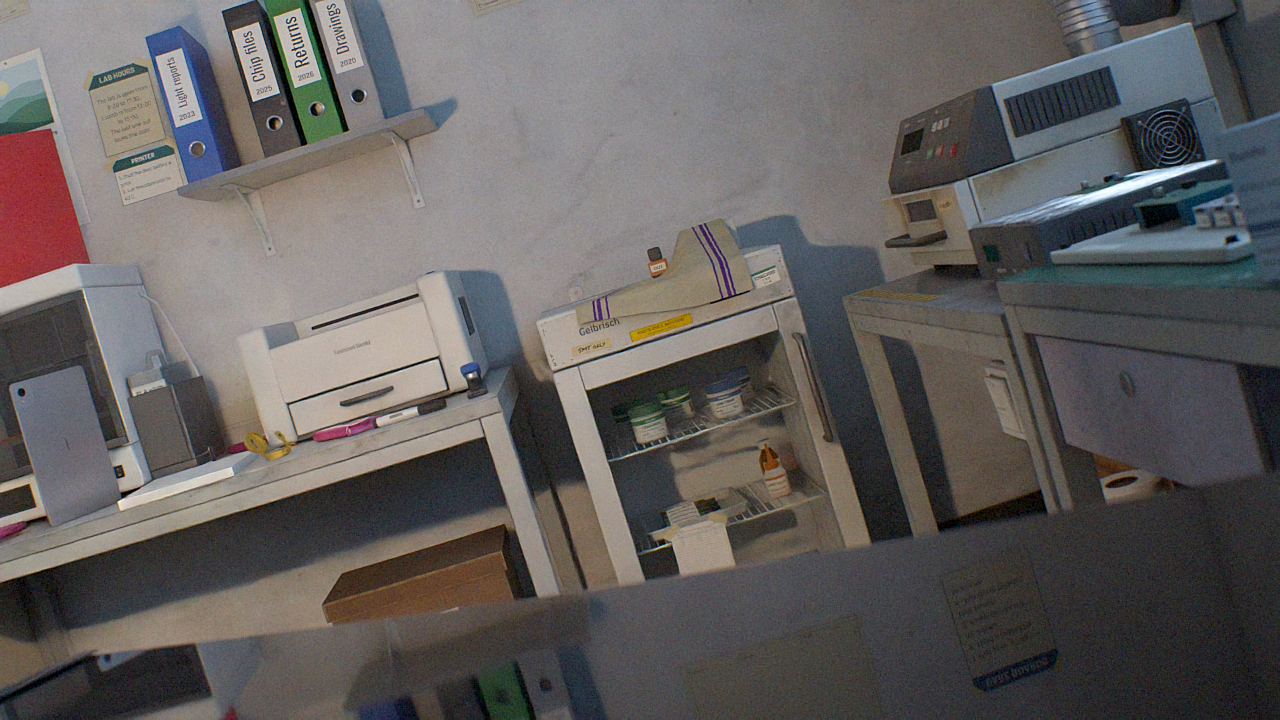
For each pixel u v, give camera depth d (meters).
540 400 3.066
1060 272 1.400
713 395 2.727
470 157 3.073
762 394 2.887
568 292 3.062
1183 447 1.147
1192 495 0.570
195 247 3.085
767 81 3.060
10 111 3.093
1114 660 0.429
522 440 3.010
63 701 0.886
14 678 2.873
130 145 3.087
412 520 3.070
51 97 3.091
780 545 2.991
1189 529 0.529
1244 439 1.024
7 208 2.766
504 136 3.072
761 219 3.058
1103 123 1.931
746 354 2.995
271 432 2.621
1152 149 1.907
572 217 3.067
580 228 3.066
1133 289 1.142
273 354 2.624
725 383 2.716
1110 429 1.314
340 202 3.079
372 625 0.846
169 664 0.909
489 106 3.073
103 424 2.884
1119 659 0.429
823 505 2.774
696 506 2.821
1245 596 0.442
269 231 3.078
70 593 3.086
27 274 2.765
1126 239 1.368
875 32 3.055
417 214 3.075
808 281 3.054
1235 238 1.085
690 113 3.063
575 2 3.070
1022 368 1.519
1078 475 1.483
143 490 2.421
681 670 0.571
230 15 2.792
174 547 3.081
